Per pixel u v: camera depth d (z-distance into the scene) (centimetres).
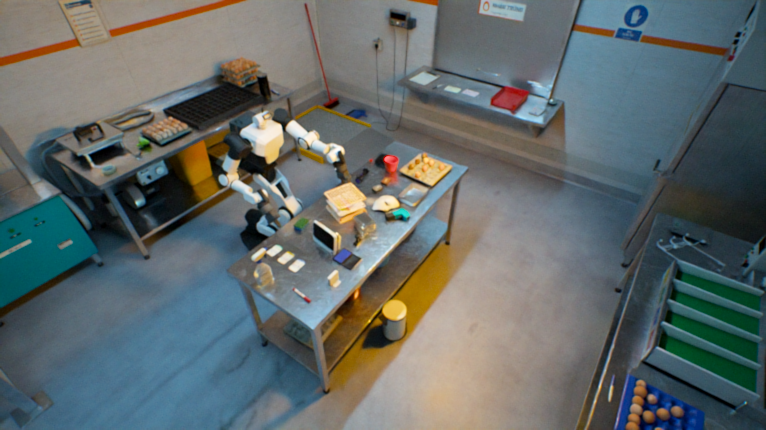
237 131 280.0
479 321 313.5
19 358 292.8
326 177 450.7
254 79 430.5
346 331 281.5
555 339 302.8
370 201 287.4
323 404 267.0
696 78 333.7
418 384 276.8
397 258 331.7
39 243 307.1
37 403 269.1
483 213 406.4
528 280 343.5
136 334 305.8
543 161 448.4
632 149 389.9
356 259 246.2
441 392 272.9
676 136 351.5
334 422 258.9
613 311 321.5
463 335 304.4
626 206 414.6
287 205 313.8
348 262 244.4
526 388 275.6
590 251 368.6
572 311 321.0
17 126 320.1
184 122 367.3
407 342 299.9
